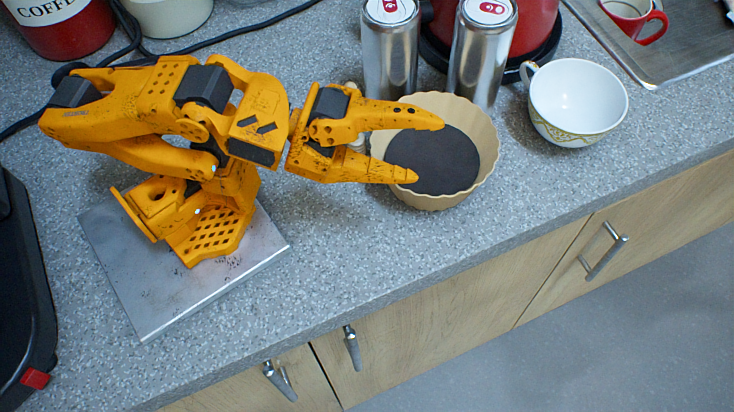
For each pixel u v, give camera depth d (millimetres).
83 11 630
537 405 1320
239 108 373
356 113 370
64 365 488
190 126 364
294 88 640
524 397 1330
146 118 384
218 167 447
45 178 586
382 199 565
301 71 652
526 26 580
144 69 413
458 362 1375
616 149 589
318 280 523
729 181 971
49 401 473
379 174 413
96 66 620
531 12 567
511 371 1361
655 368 1357
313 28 687
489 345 1394
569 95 604
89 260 538
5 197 512
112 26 682
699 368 1354
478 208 557
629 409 1311
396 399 1334
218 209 536
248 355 490
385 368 999
